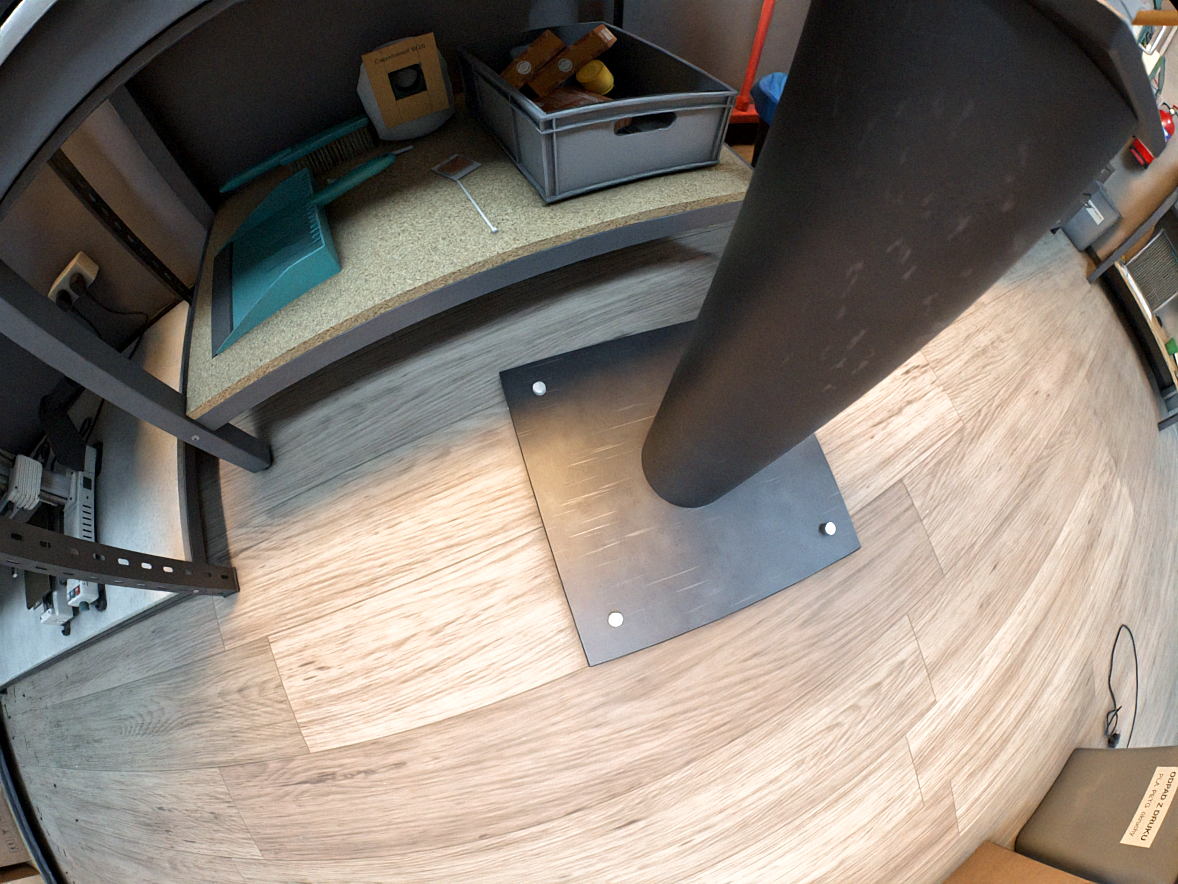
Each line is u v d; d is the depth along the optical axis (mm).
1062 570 482
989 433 586
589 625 490
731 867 374
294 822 380
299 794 400
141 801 323
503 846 395
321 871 350
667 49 652
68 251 341
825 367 189
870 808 386
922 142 75
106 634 378
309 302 418
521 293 664
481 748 447
